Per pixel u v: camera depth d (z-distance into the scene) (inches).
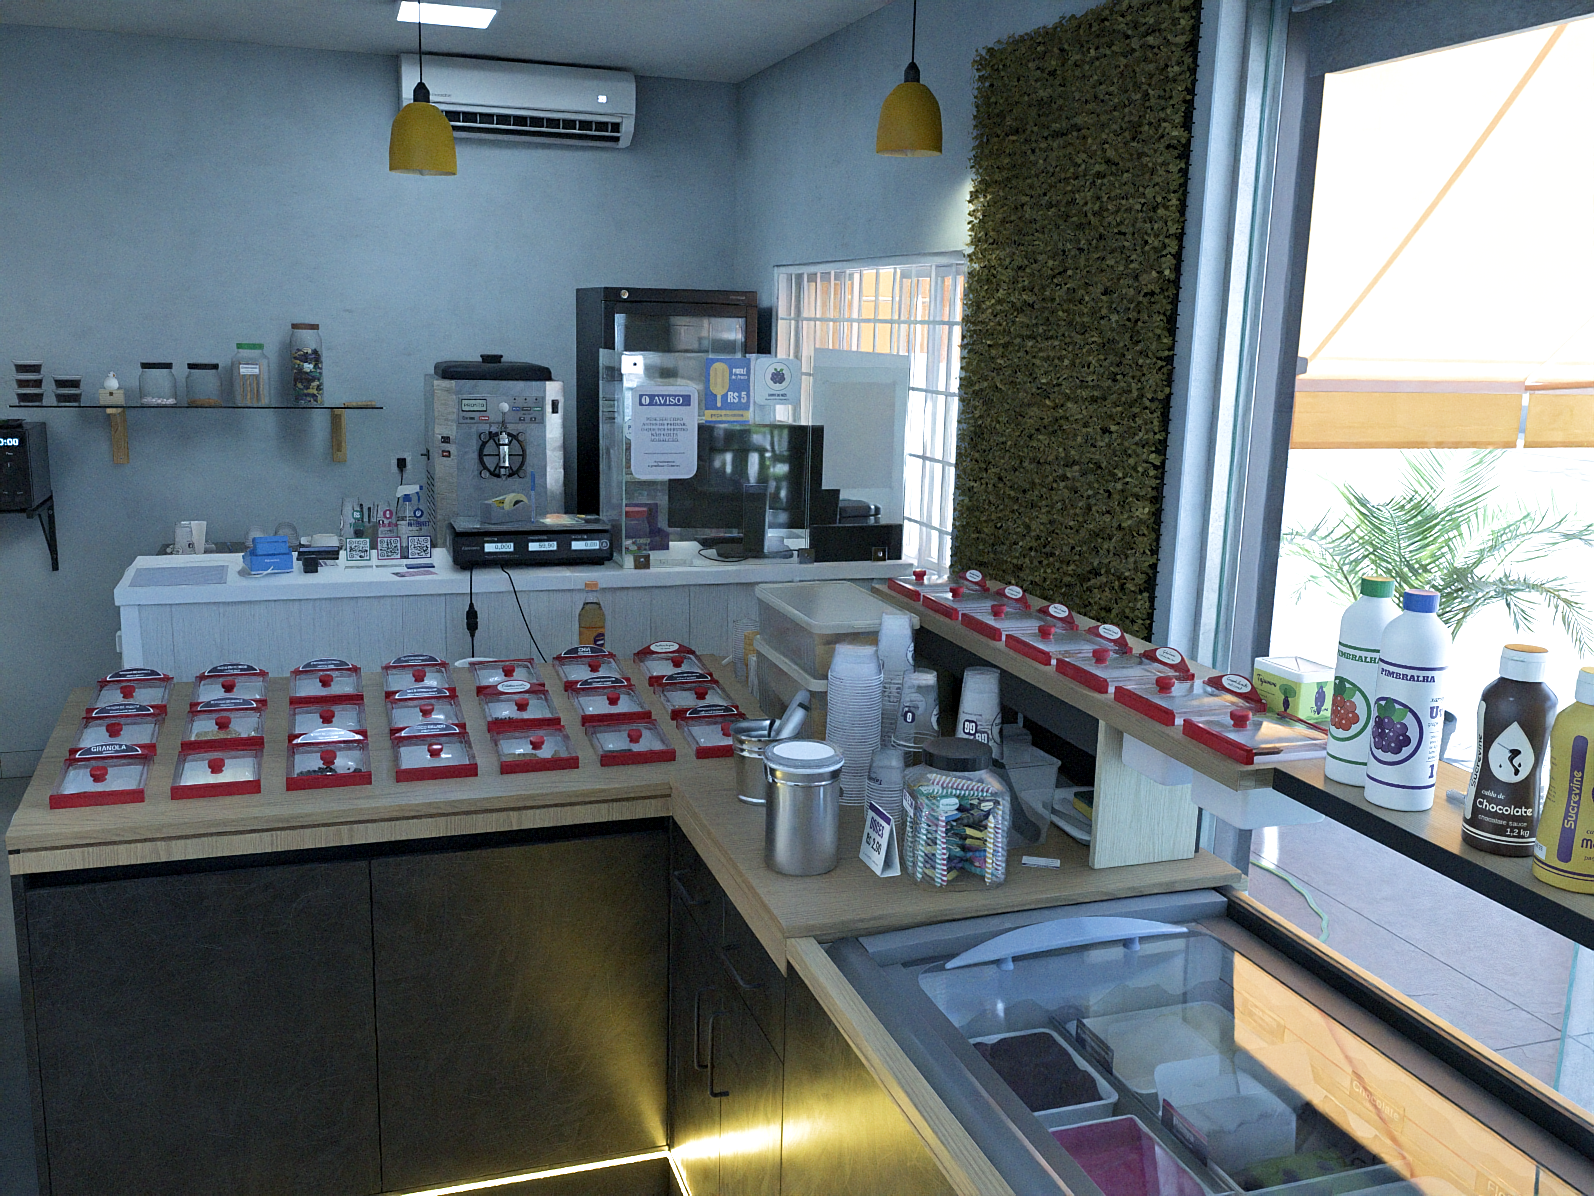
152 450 204.62
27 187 193.06
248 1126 100.31
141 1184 98.66
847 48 175.69
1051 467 127.62
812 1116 76.91
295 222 204.74
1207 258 107.83
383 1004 101.74
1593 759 57.24
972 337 141.33
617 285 221.44
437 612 142.06
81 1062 95.69
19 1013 139.03
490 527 144.64
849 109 175.86
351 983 100.67
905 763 107.40
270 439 209.49
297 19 180.83
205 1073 98.57
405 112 137.98
